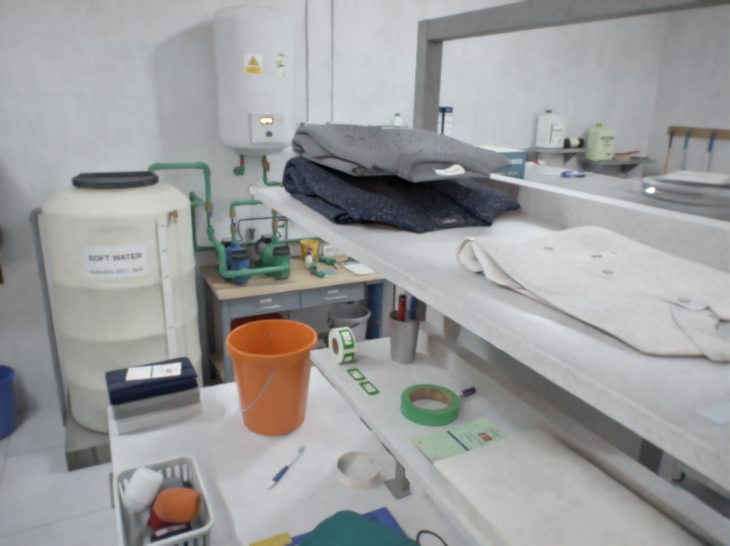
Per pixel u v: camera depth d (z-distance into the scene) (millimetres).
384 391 1053
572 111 4510
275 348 1757
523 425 949
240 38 2865
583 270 558
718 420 319
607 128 4733
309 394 1851
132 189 2708
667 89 4778
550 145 4302
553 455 825
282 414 1593
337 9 3455
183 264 2874
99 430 2878
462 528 731
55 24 2846
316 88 3528
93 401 2831
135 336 2739
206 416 1710
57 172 3028
